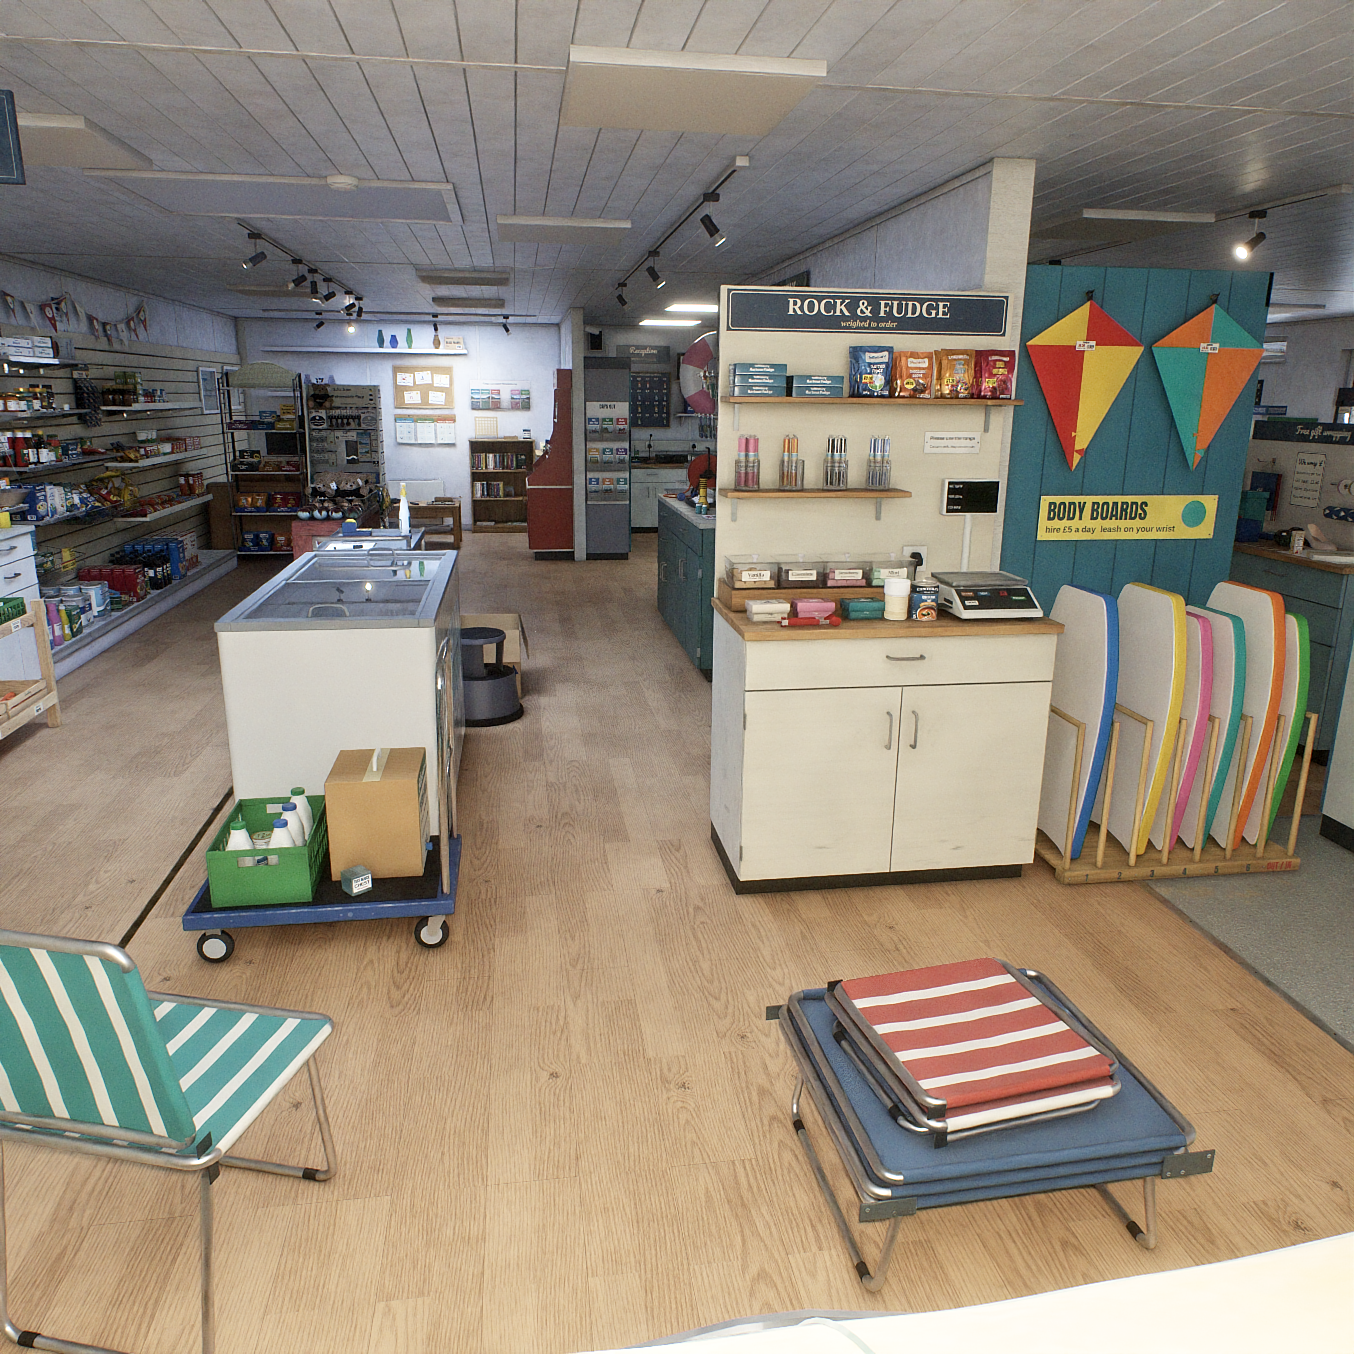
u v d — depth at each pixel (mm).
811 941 3118
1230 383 3723
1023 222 3466
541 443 11524
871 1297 1889
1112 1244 2013
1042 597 3857
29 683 4909
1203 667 3454
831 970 2962
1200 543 3899
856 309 3418
